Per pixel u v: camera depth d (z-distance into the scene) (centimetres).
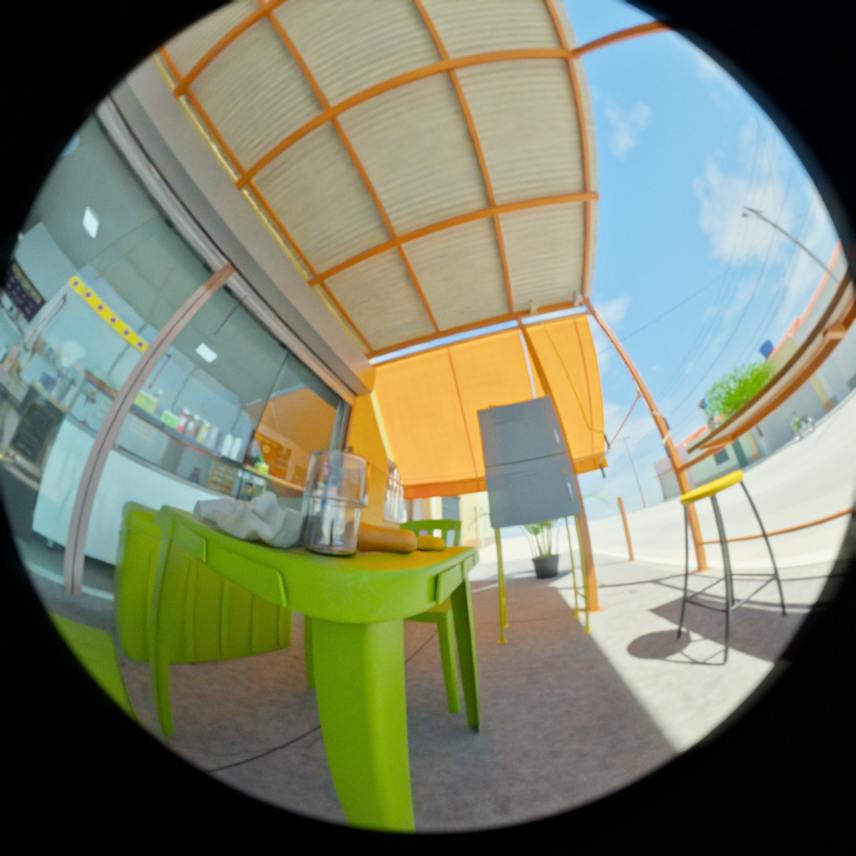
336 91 84.6
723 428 58.8
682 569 94.6
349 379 271.1
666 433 141.1
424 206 184.4
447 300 281.7
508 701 38.3
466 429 325.6
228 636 46.8
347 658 12.6
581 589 154.2
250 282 154.2
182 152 53.7
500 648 83.2
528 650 74.9
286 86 68.3
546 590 181.8
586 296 258.1
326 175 151.1
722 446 75.3
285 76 59.2
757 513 26.9
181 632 30.4
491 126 116.6
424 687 52.8
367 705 9.2
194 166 68.0
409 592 17.5
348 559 22.9
